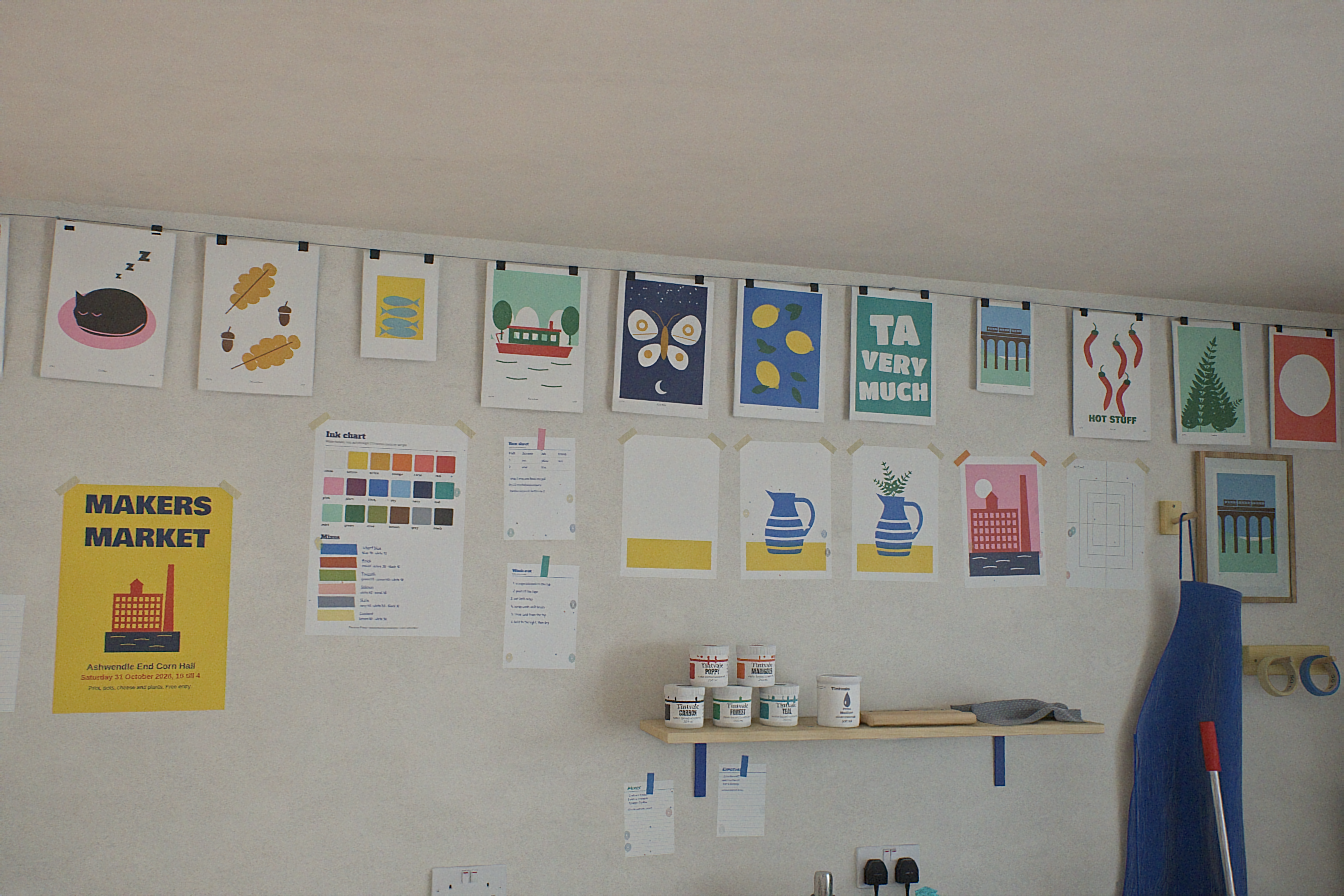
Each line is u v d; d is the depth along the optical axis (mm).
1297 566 3018
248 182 2183
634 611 2555
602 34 1550
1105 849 2807
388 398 2456
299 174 2133
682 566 2591
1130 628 2875
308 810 2348
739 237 2492
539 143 1955
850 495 2711
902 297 2771
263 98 1784
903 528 2738
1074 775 2802
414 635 2430
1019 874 2743
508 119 1852
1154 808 2832
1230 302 3009
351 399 2436
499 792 2449
